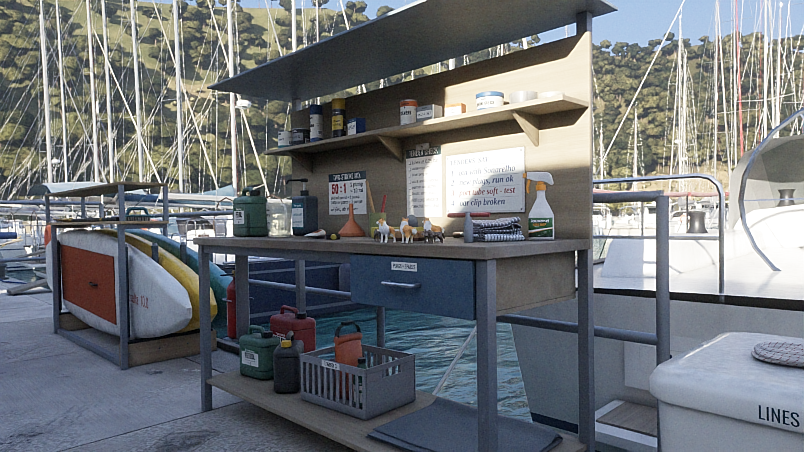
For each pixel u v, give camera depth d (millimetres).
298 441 2324
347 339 2357
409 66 2452
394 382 2226
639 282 3198
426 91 2347
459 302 1510
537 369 3457
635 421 2760
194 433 2435
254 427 2490
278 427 2484
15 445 2354
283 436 2380
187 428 2495
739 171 5580
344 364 2179
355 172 2700
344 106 2633
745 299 8005
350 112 2715
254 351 2680
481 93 1964
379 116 2564
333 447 2256
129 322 3593
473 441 1854
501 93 1963
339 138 2502
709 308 2658
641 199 1837
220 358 3753
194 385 3146
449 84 2254
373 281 1765
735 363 1203
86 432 2477
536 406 3541
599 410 2954
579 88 1848
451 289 1529
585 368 1867
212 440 2353
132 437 2406
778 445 1029
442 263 1550
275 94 2958
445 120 2044
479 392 1484
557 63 1904
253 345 2685
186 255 3852
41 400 2941
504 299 1579
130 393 3025
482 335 1471
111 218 3810
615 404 3045
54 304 4705
